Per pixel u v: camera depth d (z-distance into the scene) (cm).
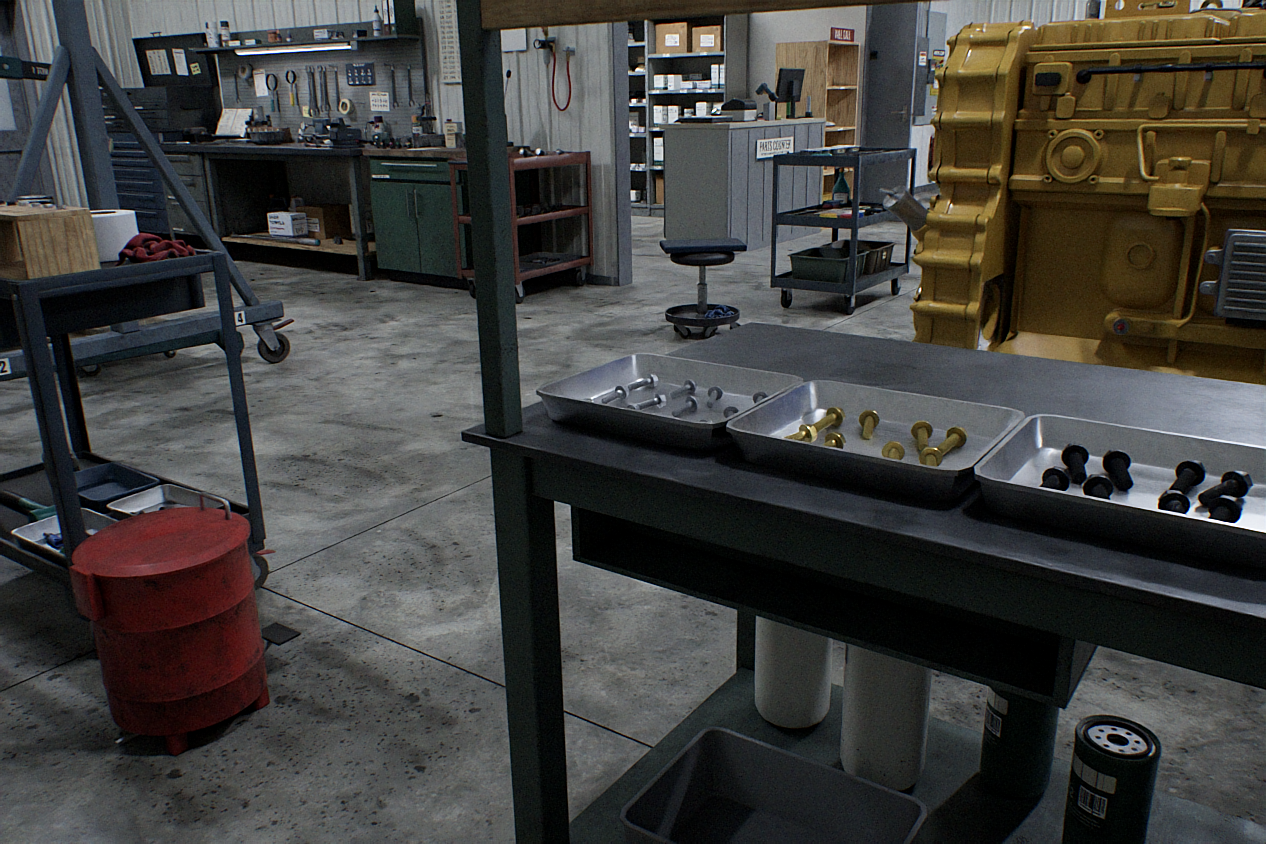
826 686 150.9
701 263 509.0
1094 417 109.6
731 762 135.5
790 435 100.7
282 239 764.0
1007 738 133.6
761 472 95.3
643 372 125.4
